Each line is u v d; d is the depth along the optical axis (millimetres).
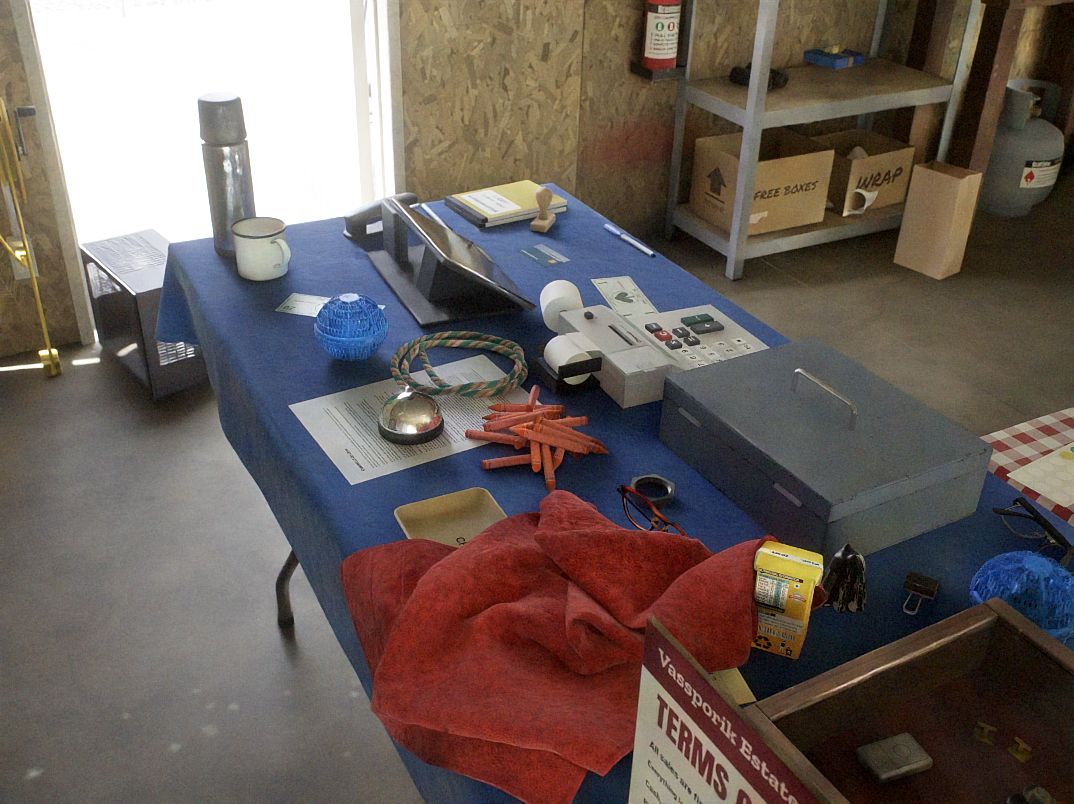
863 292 3580
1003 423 2903
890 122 4204
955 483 1250
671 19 3410
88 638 2150
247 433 1605
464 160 3448
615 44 3502
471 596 1121
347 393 1509
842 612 1147
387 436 1401
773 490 1234
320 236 1978
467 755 979
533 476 1349
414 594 1108
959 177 3620
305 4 3653
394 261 1864
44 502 2523
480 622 1084
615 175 3736
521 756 964
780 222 3691
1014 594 1066
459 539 1235
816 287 3606
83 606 2228
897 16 3978
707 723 690
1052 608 1053
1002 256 3854
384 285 1808
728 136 3773
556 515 1211
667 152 3791
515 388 1526
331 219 2048
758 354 1429
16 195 2897
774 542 1079
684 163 3846
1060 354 3240
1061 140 4039
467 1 3213
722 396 1335
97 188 4239
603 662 1037
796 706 923
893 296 3558
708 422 1315
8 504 2514
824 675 953
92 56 5917
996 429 2877
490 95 3385
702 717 694
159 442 2743
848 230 3772
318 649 2136
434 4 3172
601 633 1081
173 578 2306
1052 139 4008
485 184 3522
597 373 1530
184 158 4558
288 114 4181
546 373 1514
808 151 3762
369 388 1522
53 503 2520
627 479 1348
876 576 1200
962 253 3692
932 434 1271
